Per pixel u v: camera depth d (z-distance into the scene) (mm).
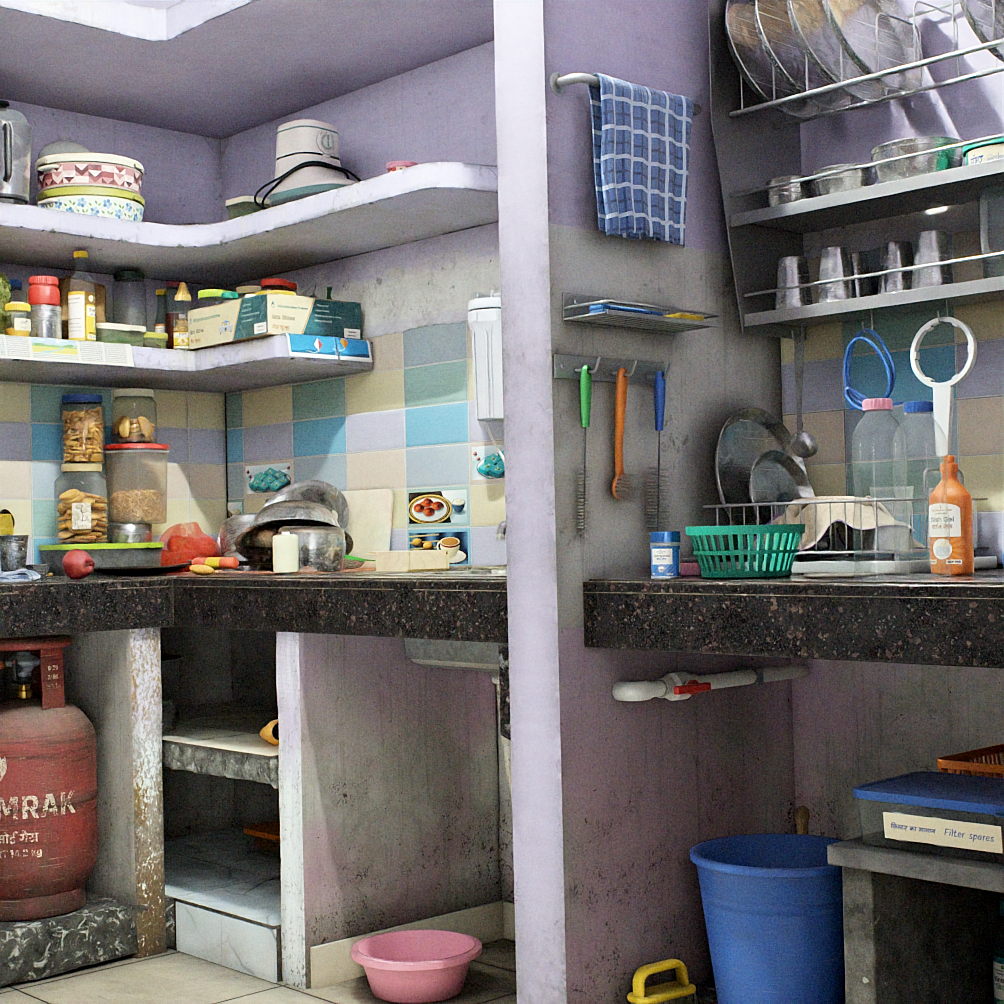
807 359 2985
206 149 4444
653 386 2772
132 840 3511
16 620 3307
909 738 2835
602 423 2676
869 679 2896
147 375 4058
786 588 2319
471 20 3496
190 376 4113
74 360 3794
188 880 3752
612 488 2660
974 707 2739
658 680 2707
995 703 2710
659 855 2744
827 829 2967
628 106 2646
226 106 4145
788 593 2317
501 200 2680
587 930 2612
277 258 4068
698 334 2862
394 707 3420
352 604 3087
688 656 2815
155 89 3973
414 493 3837
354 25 3511
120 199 3888
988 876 2145
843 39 2611
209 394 4417
